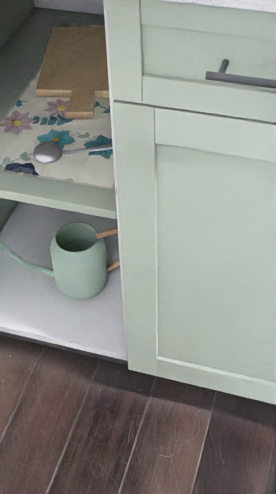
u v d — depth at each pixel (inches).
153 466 52.06
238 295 44.02
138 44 33.23
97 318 56.10
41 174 45.49
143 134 36.93
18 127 49.20
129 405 55.73
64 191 44.32
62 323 55.91
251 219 39.24
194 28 31.79
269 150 35.22
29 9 60.68
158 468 51.93
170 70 34.07
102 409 55.59
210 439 53.37
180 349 49.93
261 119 34.09
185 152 37.33
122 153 38.30
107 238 62.30
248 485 50.72
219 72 31.63
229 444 53.02
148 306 47.06
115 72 34.74
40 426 54.79
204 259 42.67
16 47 56.83
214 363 49.86
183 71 33.89
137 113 36.09
